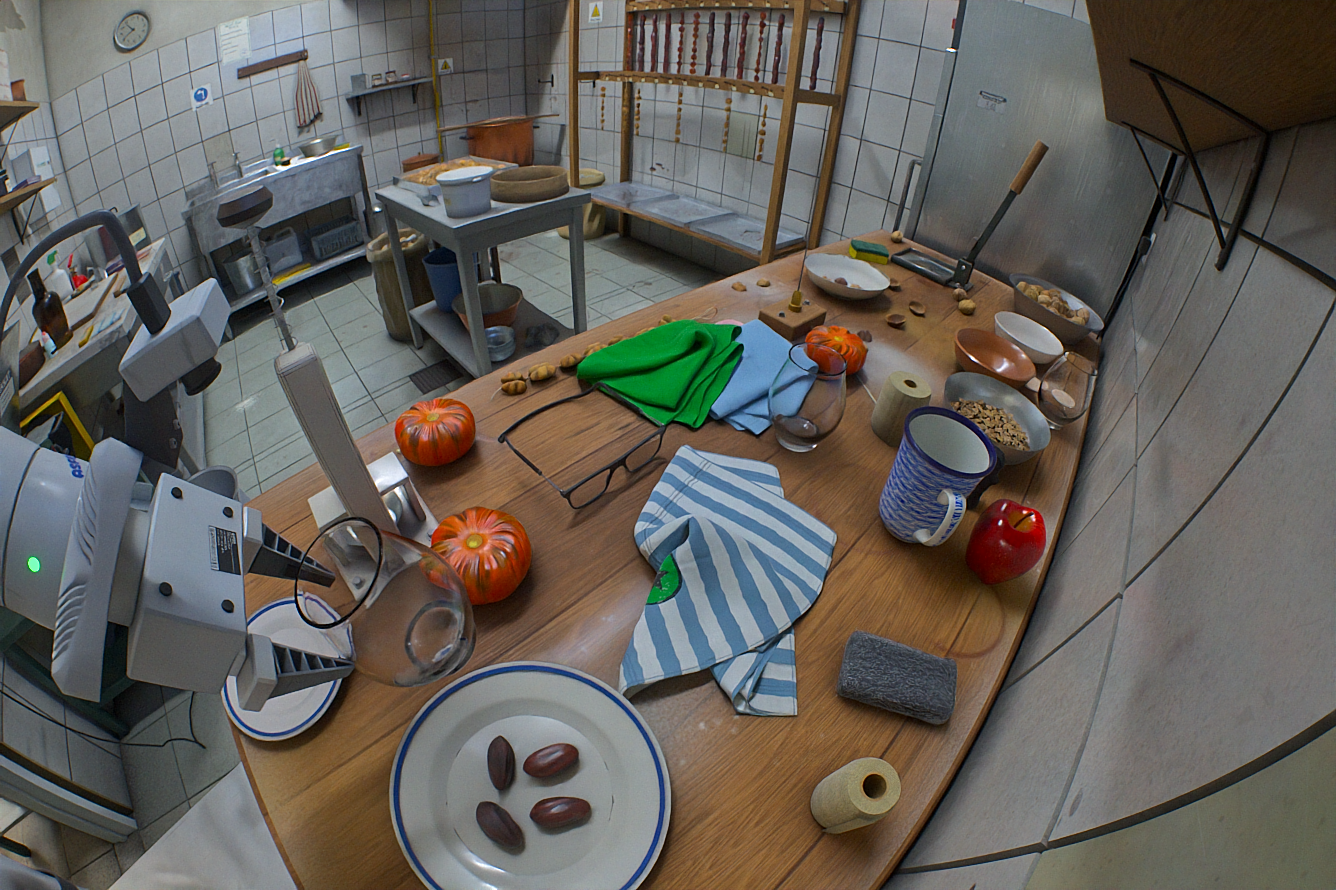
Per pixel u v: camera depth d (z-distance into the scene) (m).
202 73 1.531
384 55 2.381
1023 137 0.908
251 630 0.337
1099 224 0.877
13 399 0.468
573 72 2.322
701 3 1.932
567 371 0.654
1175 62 0.183
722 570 0.406
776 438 0.581
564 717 0.336
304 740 0.291
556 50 2.866
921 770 0.316
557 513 0.482
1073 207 0.908
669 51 2.314
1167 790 0.103
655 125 2.695
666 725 0.343
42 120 0.719
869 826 0.287
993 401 0.627
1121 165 0.757
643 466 0.535
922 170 1.160
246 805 0.324
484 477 0.509
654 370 0.636
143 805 0.644
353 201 2.865
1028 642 0.401
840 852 0.274
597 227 3.263
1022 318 0.827
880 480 0.542
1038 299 0.900
